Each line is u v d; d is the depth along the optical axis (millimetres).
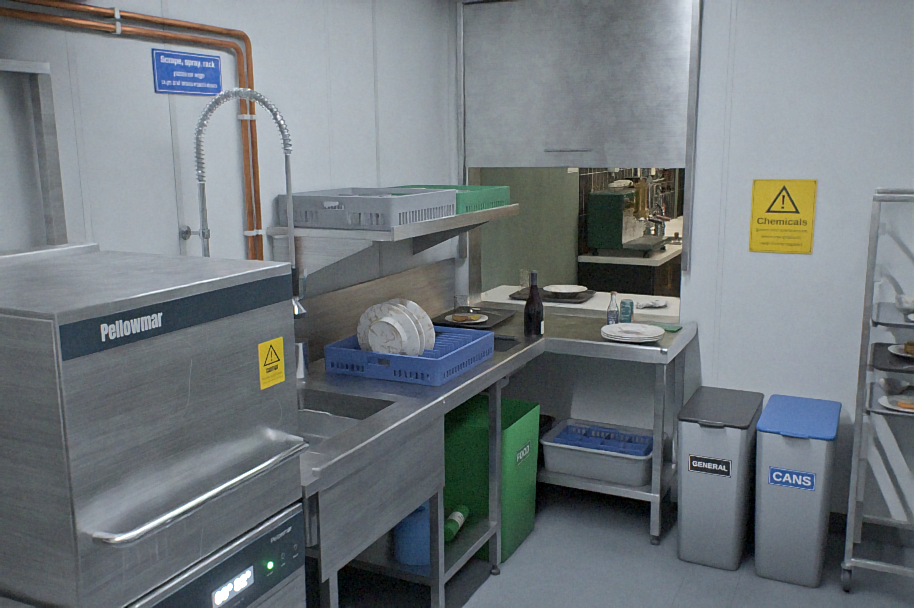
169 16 2682
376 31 3738
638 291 6287
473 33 4248
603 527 3995
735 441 3470
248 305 1967
